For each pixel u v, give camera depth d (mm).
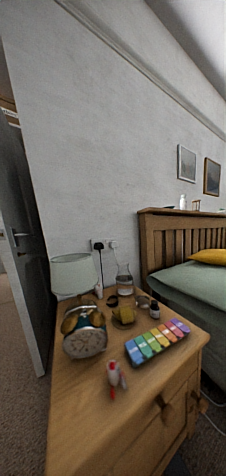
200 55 704
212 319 365
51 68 395
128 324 330
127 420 163
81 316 262
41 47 377
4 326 864
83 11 408
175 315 354
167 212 615
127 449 195
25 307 470
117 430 155
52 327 826
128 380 203
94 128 485
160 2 535
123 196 590
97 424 158
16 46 349
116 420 160
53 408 175
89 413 168
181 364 225
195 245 879
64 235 474
